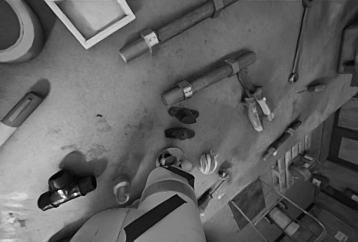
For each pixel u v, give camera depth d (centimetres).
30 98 16.0
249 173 43.3
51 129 19.0
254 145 39.8
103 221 11.1
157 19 20.2
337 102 53.9
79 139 20.8
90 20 17.0
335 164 309.6
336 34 39.8
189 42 23.2
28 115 16.8
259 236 299.9
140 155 25.8
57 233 23.8
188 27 20.6
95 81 19.4
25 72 16.3
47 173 20.4
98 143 22.1
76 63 18.0
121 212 12.2
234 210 187.6
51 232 23.4
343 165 298.5
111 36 18.6
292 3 29.7
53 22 16.0
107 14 17.5
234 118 33.1
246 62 25.9
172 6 20.5
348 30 38.9
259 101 32.7
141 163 26.4
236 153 37.5
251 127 36.8
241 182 43.0
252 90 30.6
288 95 39.2
